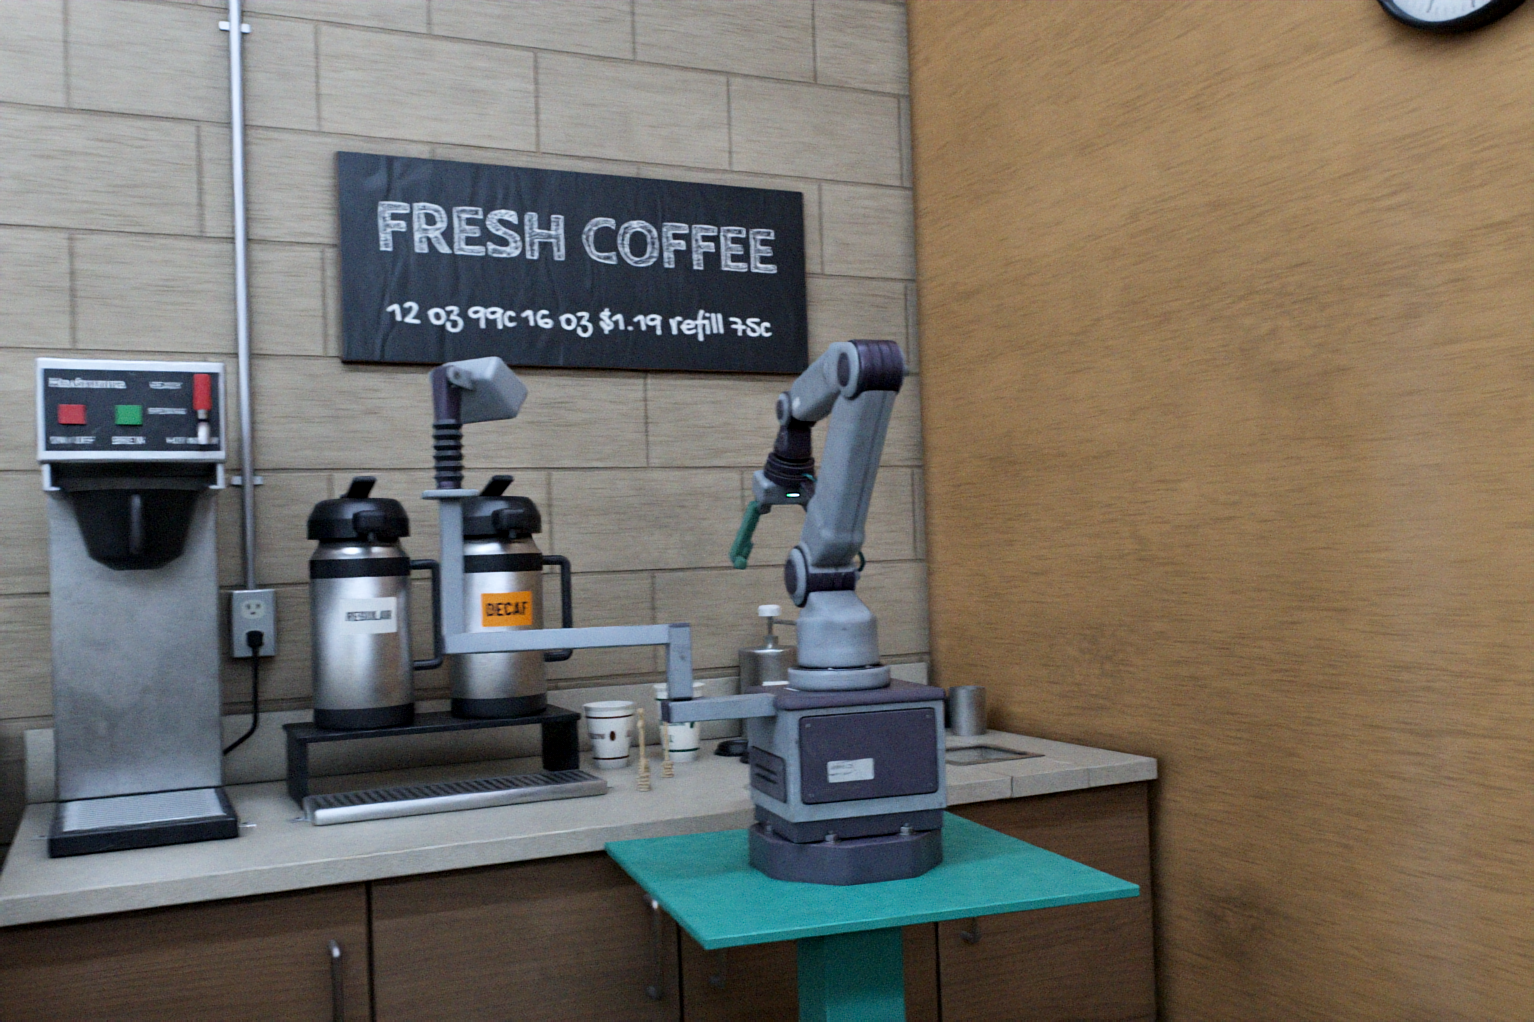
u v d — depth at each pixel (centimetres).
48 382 177.4
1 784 218.8
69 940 160.4
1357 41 190.2
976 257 274.4
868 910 142.8
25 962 158.4
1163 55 224.9
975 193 274.2
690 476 271.3
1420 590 183.2
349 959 173.8
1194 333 220.0
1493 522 173.3
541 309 257.2
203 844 182.2
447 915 179.3
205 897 164.6
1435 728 181.6
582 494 261.7
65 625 202.0
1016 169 261.7
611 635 154.3
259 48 239.1
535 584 223.6
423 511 248.8
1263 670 208.5
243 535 235.6
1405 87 183.4
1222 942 217.7
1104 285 239.5
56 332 224.2
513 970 182.8
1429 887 183.0
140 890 161.6
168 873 165.3
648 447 267.8
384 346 244.7
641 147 269.0
